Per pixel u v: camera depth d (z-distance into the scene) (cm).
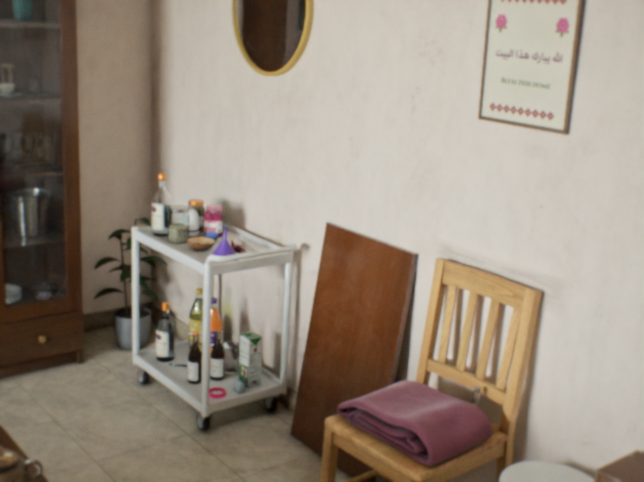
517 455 282.2
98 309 459.1
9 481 167.0
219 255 347.8
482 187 279.8
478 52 274.2
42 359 405.5
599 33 239.6
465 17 276.6
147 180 458.7
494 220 277.6
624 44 234.1
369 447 259.4
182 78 421.3
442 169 292.7
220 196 407.1
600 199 245.9
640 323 240.8
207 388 346.2
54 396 380.9
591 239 249.9
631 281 241.4
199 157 417.9
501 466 276.2
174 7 418.9
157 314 471.6
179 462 332.8
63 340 404.9
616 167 240.6
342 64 326.6
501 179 273.2
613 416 251.5
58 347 404.1
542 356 269.2
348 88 325.6
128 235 459.6
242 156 388.2
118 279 462.2
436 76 289.6
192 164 424.0
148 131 452.2
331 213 343.0
